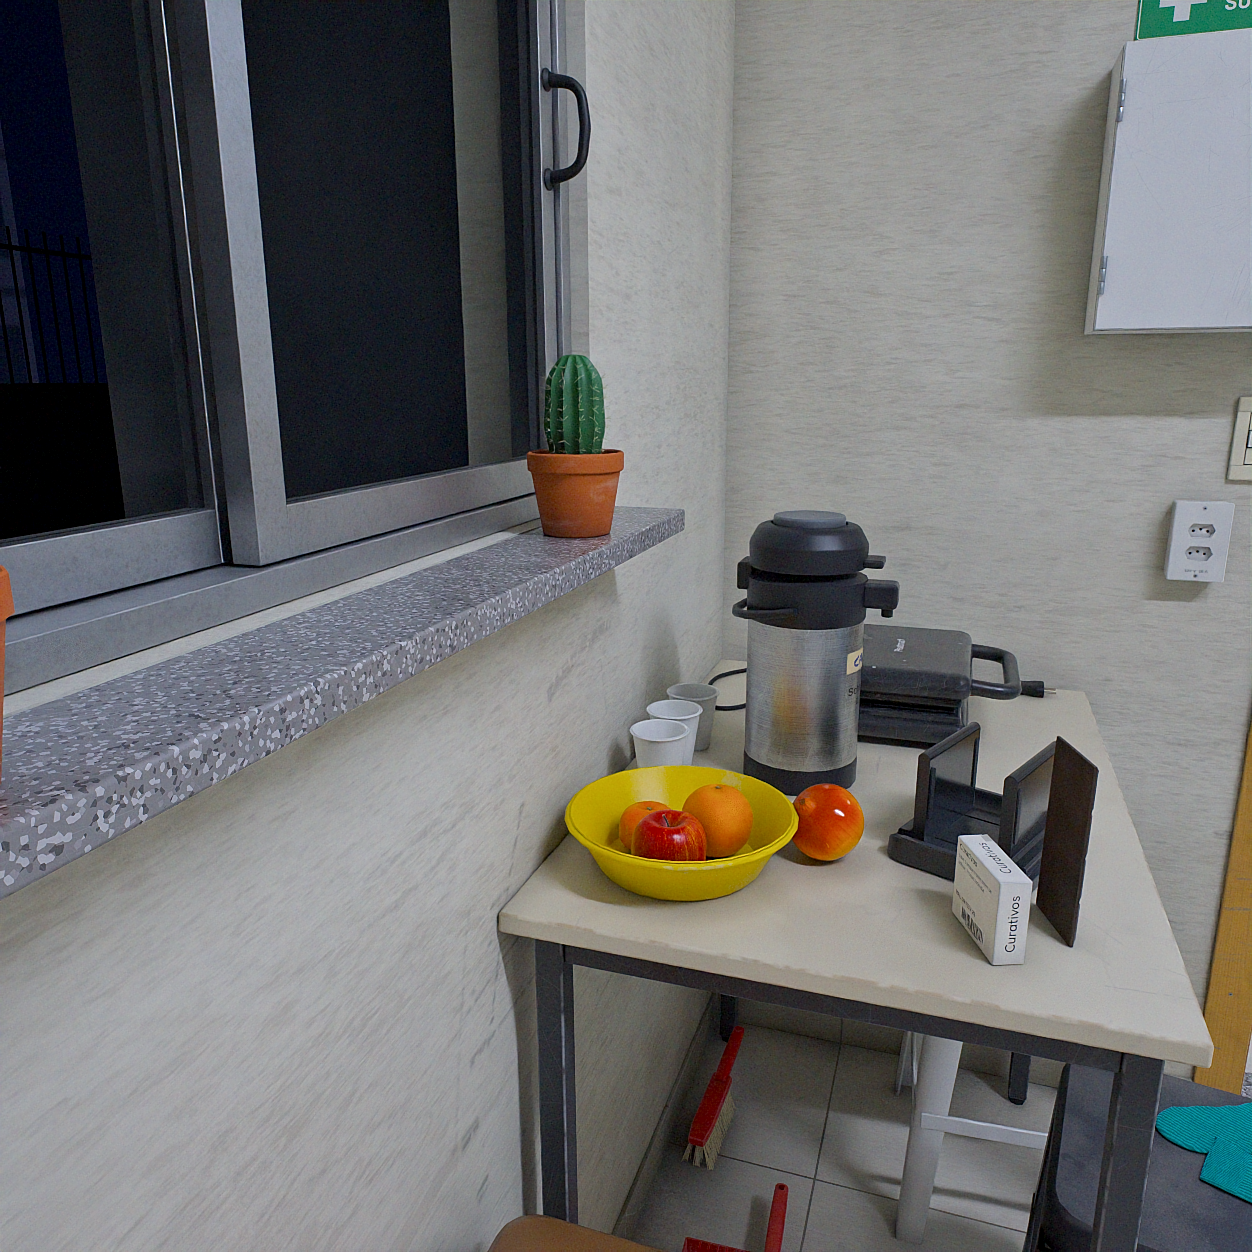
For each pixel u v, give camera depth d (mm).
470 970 882
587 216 1010
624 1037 1362
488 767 886
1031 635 1586
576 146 997
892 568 1633
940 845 1020
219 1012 570
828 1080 1769
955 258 1493
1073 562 1540
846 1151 1607
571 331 1045
